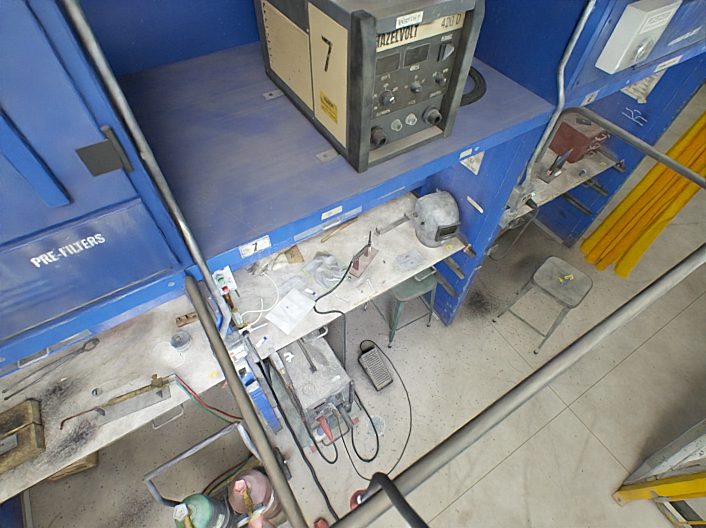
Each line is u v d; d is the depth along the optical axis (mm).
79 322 908
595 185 2966
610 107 2643
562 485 2331
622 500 2281
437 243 2191
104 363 1810
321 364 1961
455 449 675
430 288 2449
